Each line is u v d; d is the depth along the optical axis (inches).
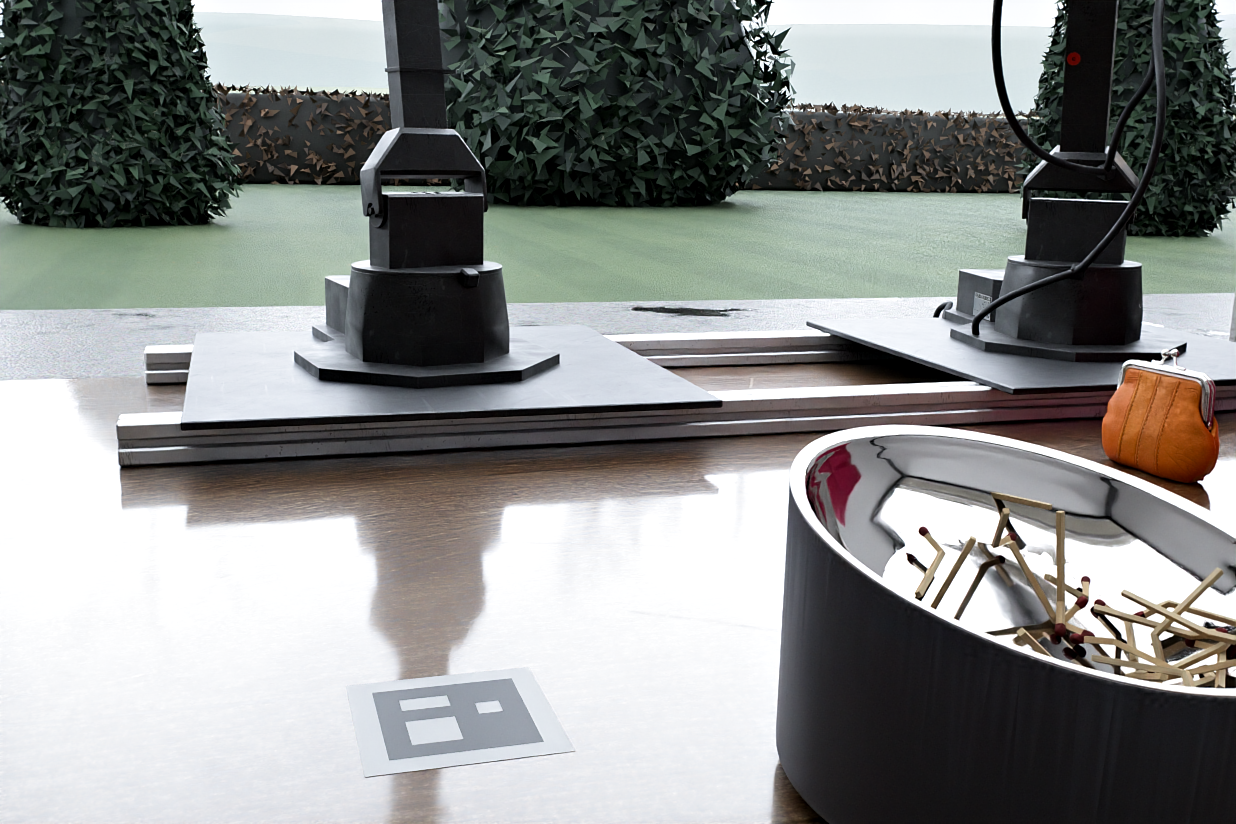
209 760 17.49
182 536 27.13
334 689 19.82
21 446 34.46
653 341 48.39
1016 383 39.55
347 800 16.52
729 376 47.37
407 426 34.57
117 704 19.12
